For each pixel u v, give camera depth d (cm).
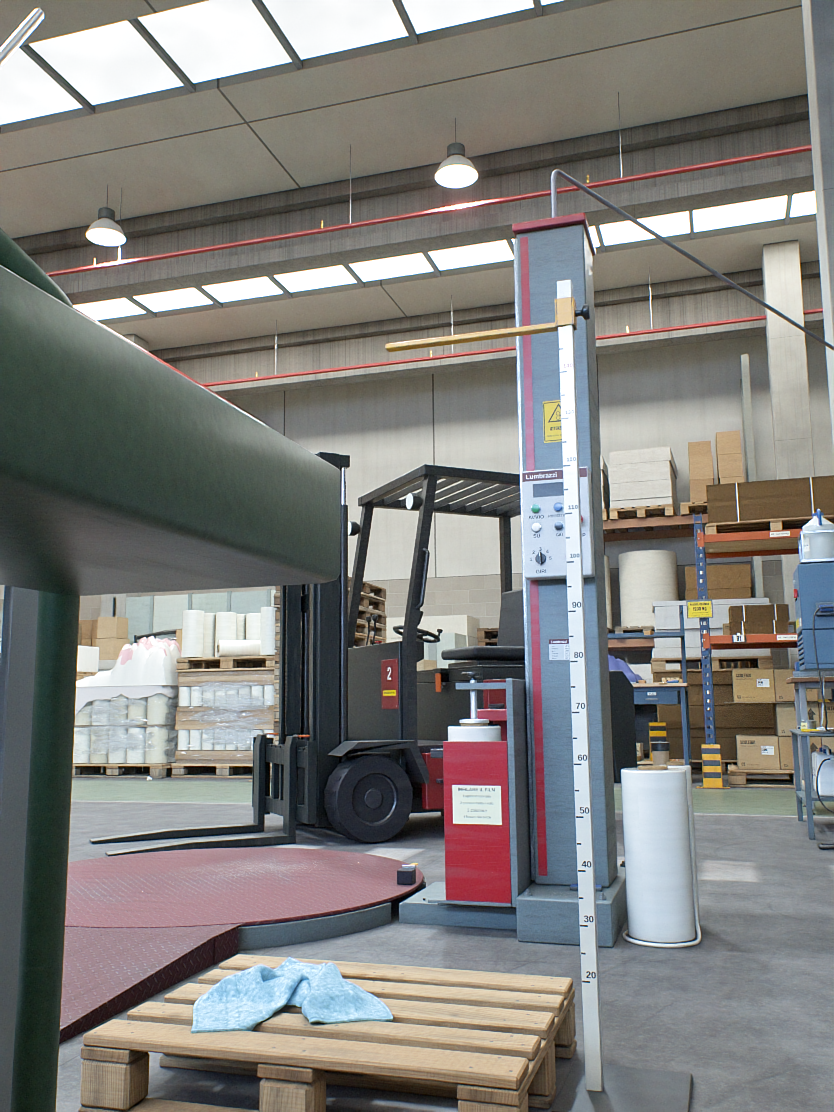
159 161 1003.1
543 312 353.4
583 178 975.6
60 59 862.6
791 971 268.3
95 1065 177.2
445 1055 165.7
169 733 1065.7
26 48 835.6
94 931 289.8
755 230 1163.2
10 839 66.9
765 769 850.7
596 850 321.6
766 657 1011.0
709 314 1289.3
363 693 596.5
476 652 598.9
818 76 605.5
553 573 330.7
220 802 759.0
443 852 487.5
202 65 871.0
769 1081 191.1
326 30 827.7
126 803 761.9
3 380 27.6
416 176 1016.1
